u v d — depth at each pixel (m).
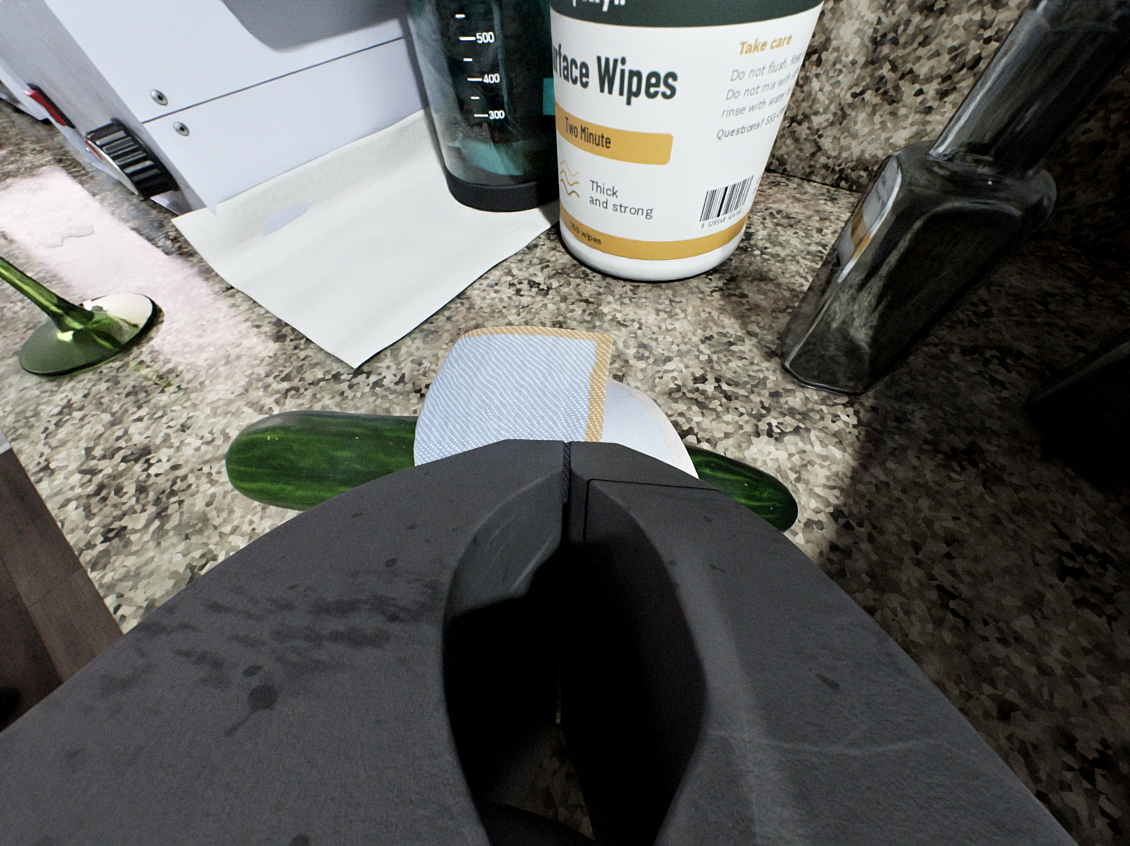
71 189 0.320
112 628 0.963
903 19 0.207
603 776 0.067
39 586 1.027
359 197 0.278
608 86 0.153
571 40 0.153
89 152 0.316
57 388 0.192
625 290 0.219
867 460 0.154
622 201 0.186
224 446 0.169
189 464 0.164
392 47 0.254
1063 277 0.212
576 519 0.067
